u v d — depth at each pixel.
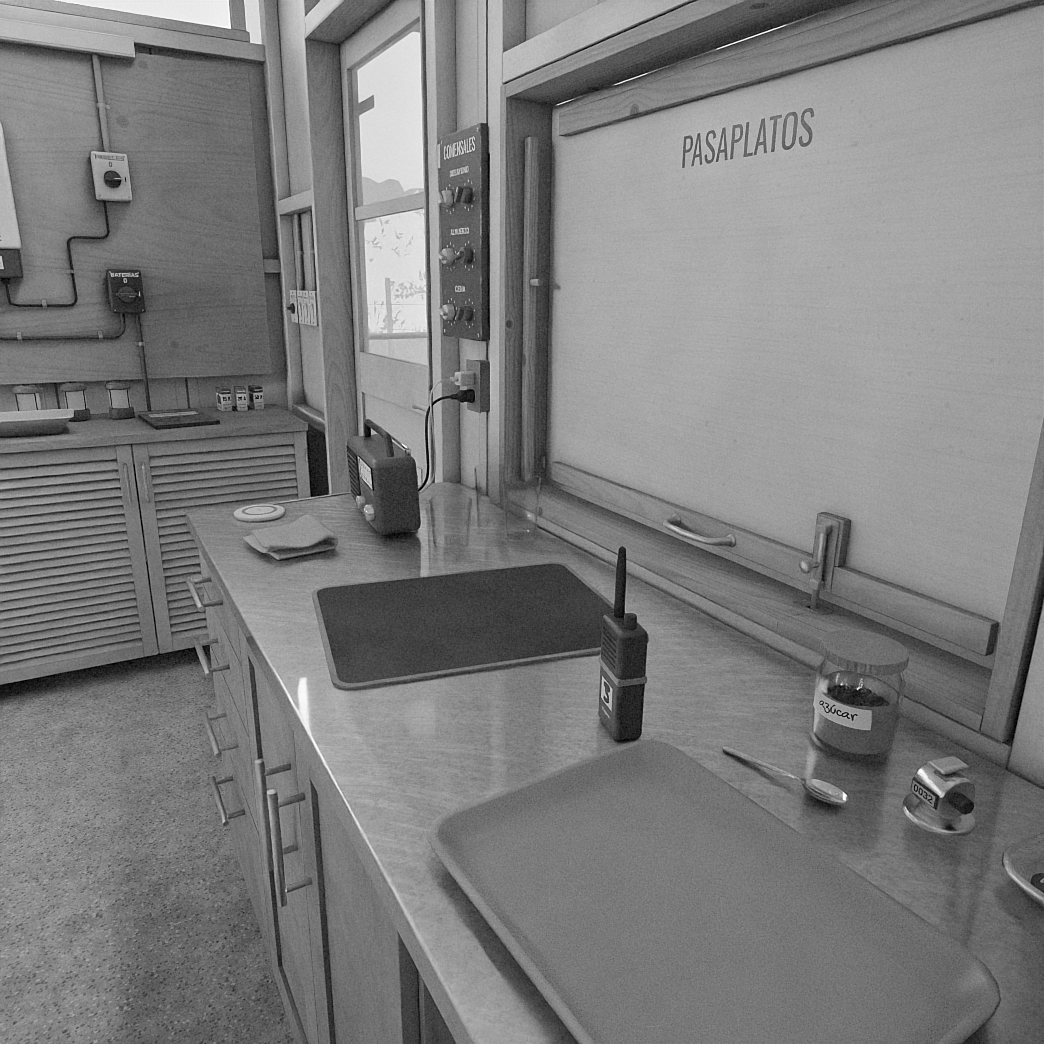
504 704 0.897
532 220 1.527
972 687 0.868
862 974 0.546
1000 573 0.876
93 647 2.671
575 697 0.915
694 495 1.303
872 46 0.909
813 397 1.066
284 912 1.318
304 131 2.784
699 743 0.826
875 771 0.782
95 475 2.537
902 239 0.924
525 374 1.610
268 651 1.018
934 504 0.933
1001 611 0.881
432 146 1.779
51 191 2.684
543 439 1.696
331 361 2.756
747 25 1.042
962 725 0.838
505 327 1.583
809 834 0.690
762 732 0.848
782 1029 0.505
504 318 1.578
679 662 1.004
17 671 2.565
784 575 1.154
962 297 0.872
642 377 1.381
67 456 2.479
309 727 0.845
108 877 1.863
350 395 2.821
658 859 0.653
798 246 1.054
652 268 1.319
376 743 0.818
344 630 1.074
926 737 0.843
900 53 0.896
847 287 0.997
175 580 2.742
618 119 1.325
